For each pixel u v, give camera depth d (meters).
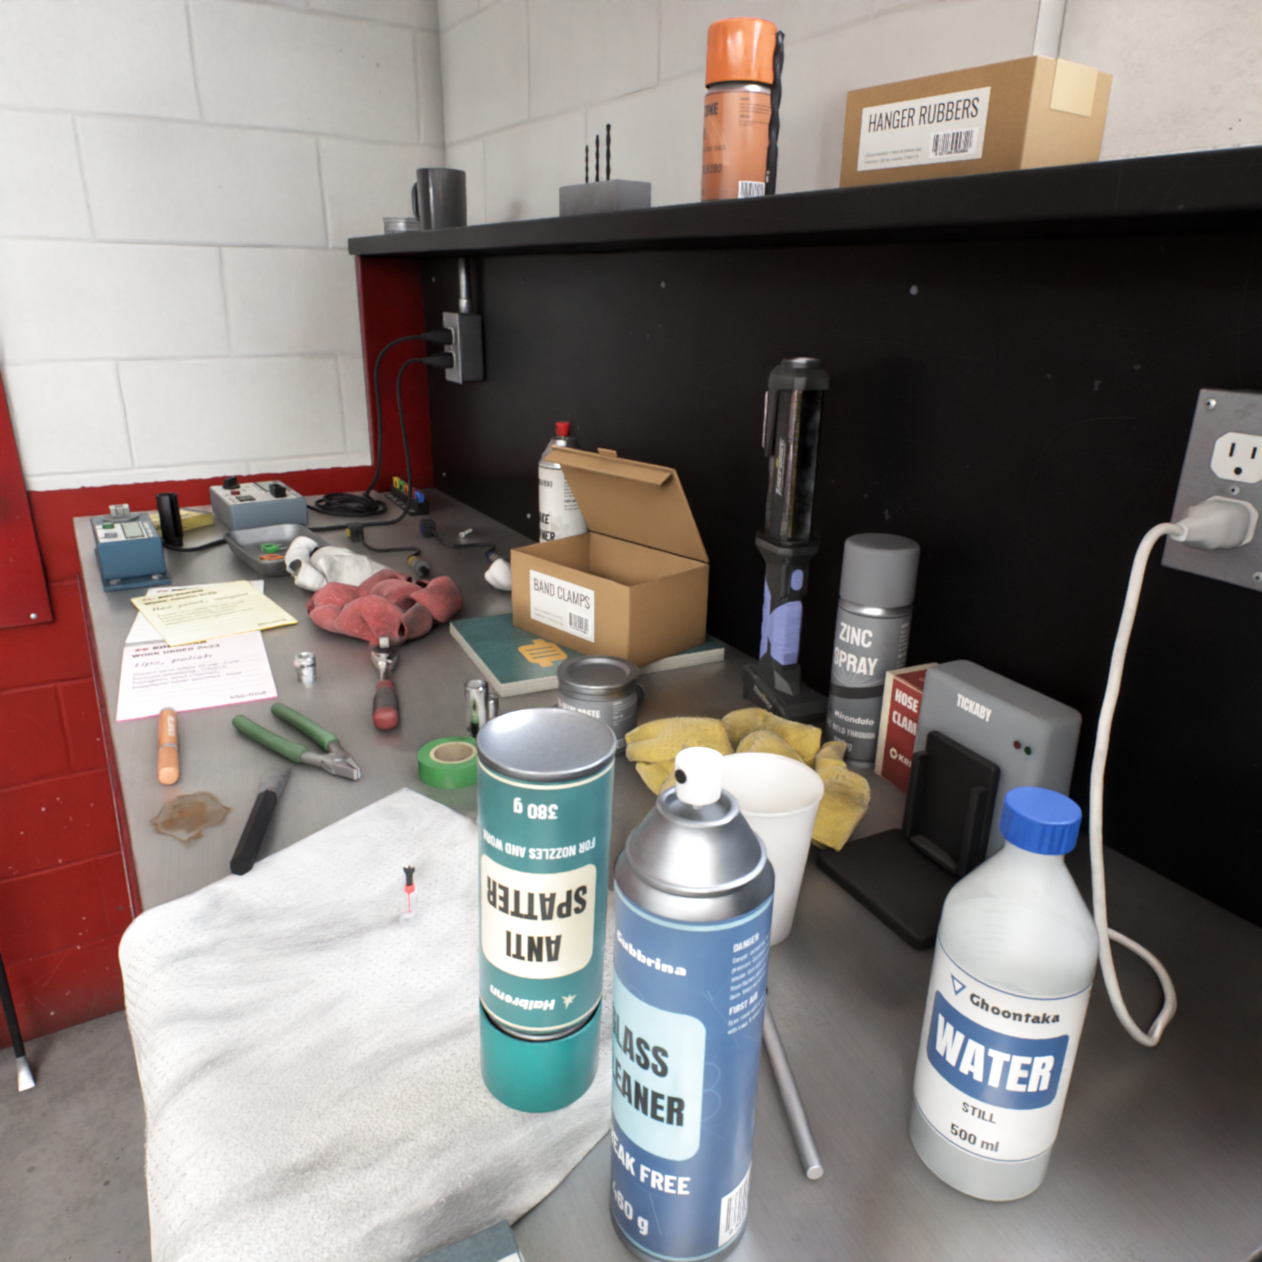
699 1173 0.393
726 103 0.857
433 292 1.772
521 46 1.546
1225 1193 0.455
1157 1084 0.517
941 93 0.641
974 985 0.415
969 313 0.762
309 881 0.672
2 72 1.500
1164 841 0.695
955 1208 0.445
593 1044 0.490
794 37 1.023
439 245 1.366
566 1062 0.476
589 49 1.374
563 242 1.053
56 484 1.714
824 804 0.706
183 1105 0.484
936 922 0.627
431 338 1.586
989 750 0.643
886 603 0.796
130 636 1.117
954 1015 0.428
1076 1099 0.506
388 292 1.790
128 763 0.832
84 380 1.687
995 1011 0.411
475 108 1.734
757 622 1.077
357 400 1.948
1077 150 0.634
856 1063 0.527
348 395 1.936
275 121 1.717
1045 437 0.723
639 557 1.137
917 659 0.875
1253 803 0.635
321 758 0.825
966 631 0.820
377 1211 0.435
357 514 1.705
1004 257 0.727
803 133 1.036
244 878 0.673
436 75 1.835
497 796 0.422
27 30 1.500
